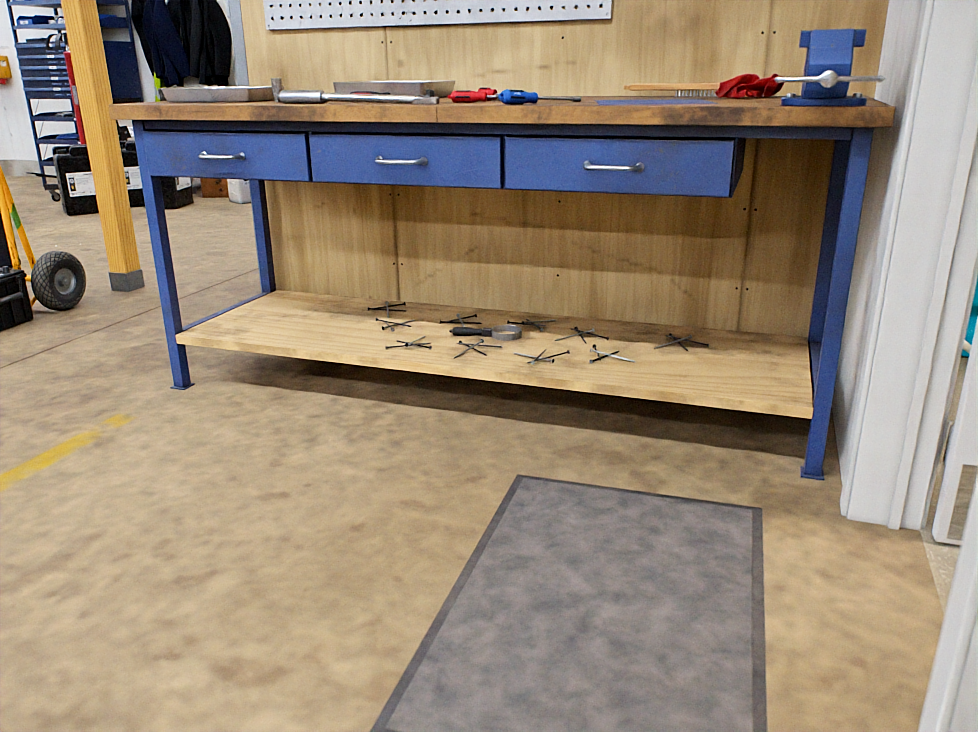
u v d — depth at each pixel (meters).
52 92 7.027
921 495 1.758
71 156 5.761
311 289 3.065
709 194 1.862
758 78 2.143
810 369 2.277
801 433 2.263
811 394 2.041
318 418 2.402
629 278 2.632
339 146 2.139
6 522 1.866
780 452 2.154
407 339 2.497
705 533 1.775
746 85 2.127
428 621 1.513
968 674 0.824
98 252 4.670
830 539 1.757
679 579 1.617
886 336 1.672
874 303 1.698
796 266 2.444
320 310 2.811
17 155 8.155
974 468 1.652
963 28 1.452
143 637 1.480
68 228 5.408
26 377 2.757
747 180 2.409
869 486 1.790
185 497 1.965
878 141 2.034
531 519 1.839
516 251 2.733
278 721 1.284
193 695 1.340
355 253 2.947
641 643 1.439
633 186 1.914
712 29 2.305
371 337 2.520
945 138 1.519
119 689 1.356
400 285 2.929
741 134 1.814
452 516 1.866
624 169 1.867
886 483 1.775
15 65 7.785
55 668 1.405
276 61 2.797
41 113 7.288
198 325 2.662
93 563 1.705
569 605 1.543
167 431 2.328
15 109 7.966
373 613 1.537
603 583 1.607
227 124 2.253
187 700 1.330
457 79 2.603
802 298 2.470
